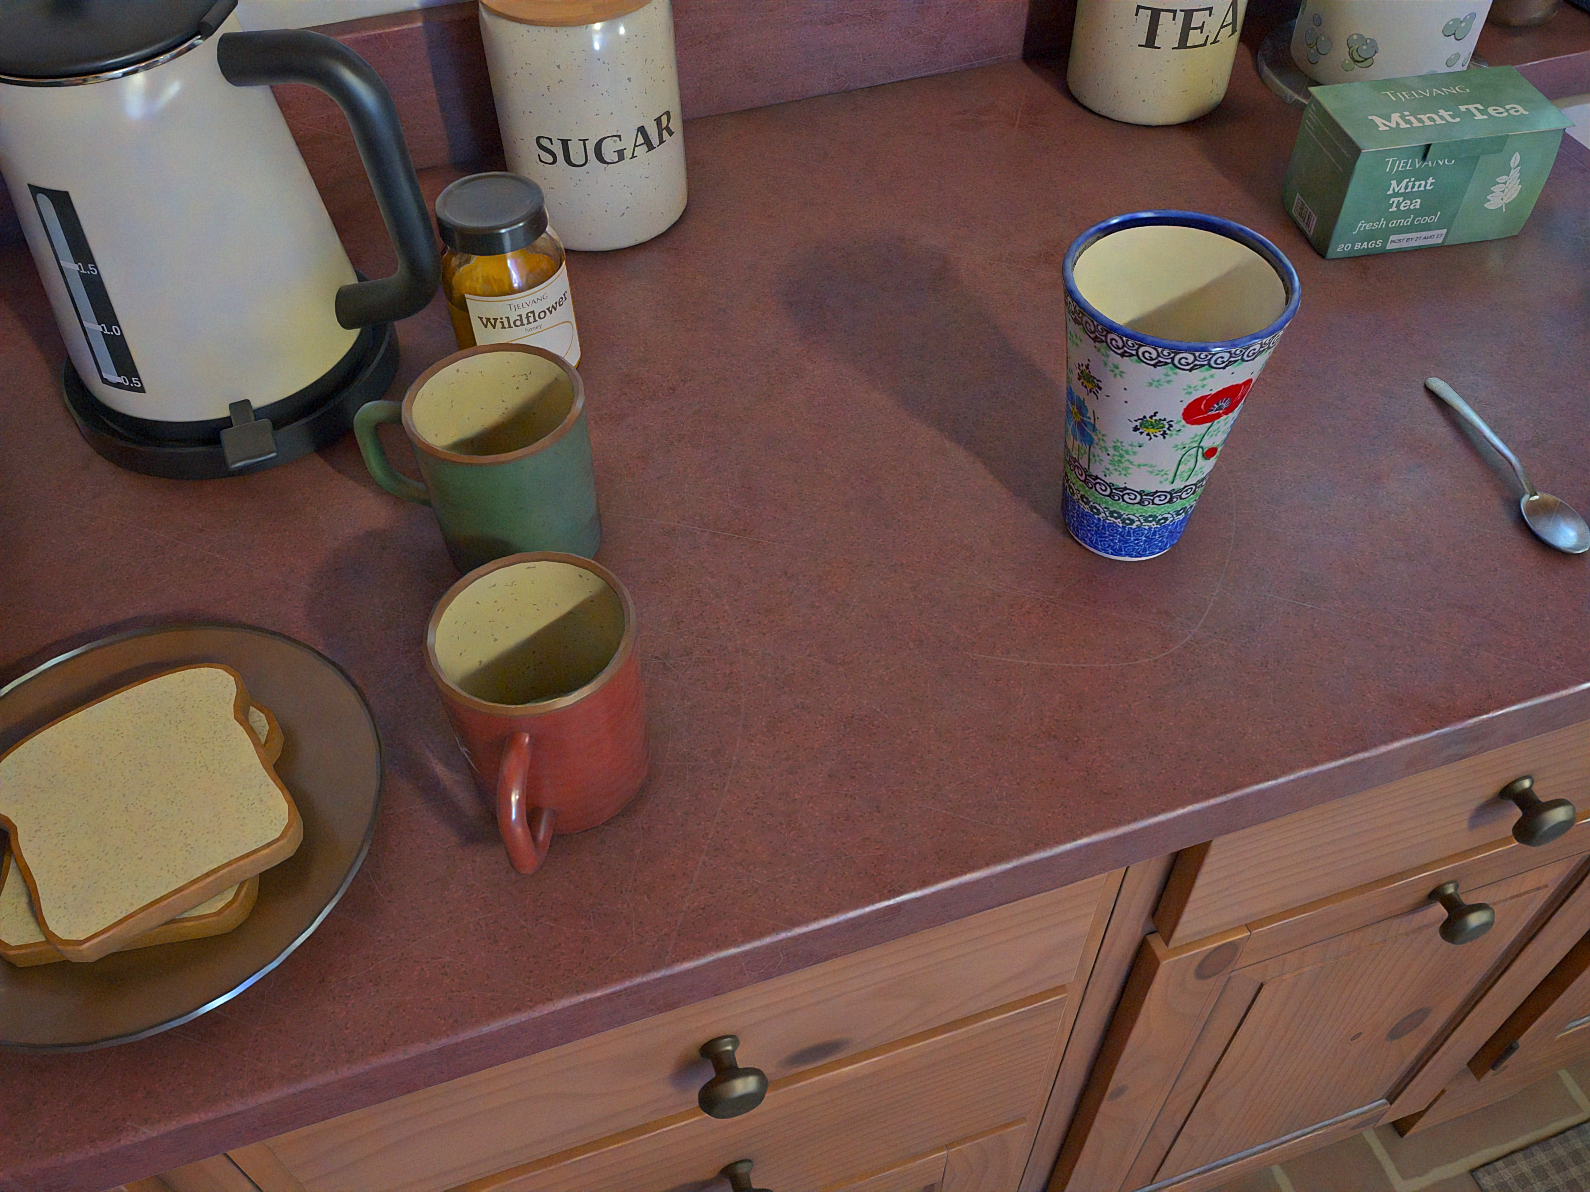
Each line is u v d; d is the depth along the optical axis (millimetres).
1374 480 710
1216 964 794
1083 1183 1065
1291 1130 1161
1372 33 912
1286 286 579
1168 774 591
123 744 567
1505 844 811
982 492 708
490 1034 524
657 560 680
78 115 594
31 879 526
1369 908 809
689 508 704
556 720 508
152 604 665
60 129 597
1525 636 639
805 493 710
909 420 746
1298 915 782
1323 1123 1205
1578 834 834
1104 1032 878
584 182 812
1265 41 1005
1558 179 893
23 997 516
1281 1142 1197
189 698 583
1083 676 628
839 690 624
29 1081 509
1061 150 925
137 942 530
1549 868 883
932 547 683
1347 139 792
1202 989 818
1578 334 787
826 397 760
